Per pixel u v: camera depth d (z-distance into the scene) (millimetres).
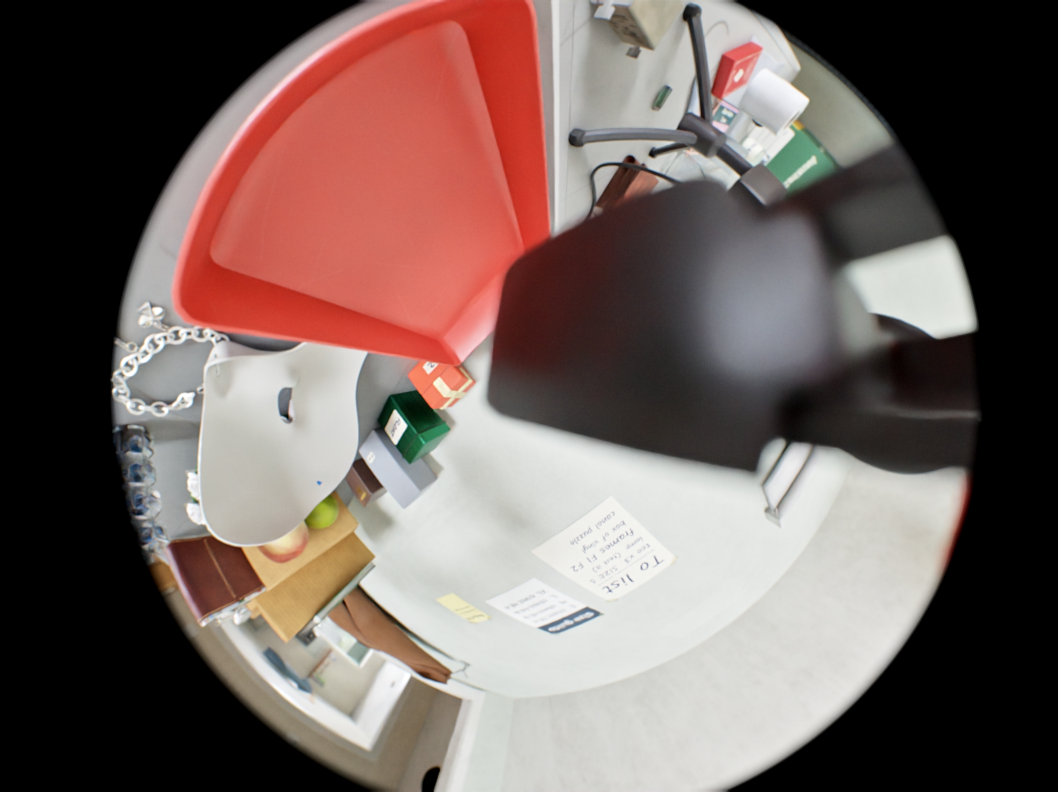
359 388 165
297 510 66
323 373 107
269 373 53
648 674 321
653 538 321
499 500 330
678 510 318
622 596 331
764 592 314
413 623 370
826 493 290
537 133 52
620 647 341
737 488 311
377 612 329
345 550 186
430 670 261
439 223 103
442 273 148
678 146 92
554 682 367
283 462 69
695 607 326
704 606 325
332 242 55
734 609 321
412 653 277
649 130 70
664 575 325
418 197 75
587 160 122
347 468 126
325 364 105
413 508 340
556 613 338
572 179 141
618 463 320
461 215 110
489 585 341
